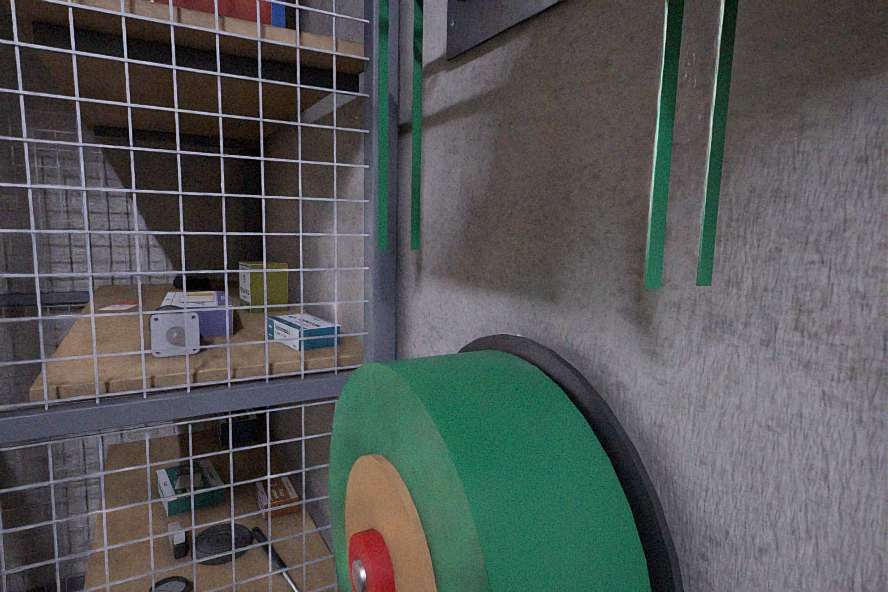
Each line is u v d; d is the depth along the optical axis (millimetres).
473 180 641
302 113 1312
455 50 649
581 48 475
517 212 567
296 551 1165
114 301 1325
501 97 584
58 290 1631
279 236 1608
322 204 1199
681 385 400
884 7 284
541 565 357
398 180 831
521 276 566
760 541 353
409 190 798
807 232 320
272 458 1611
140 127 1479
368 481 503
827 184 310
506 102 576
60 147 1590
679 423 403
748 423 356
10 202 1552
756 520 355
